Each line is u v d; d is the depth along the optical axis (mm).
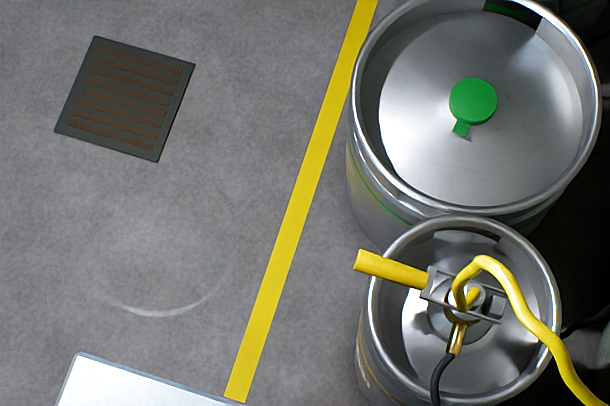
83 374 741
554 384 1571
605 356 1521
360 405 1569
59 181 1705
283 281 1637
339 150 1709
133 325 1621
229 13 1800
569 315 1605
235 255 1654
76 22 1804
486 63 1375
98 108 1742
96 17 1806
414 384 1024
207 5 1807
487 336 1083
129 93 1750
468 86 1329
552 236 1648
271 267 1645
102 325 1623
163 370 1596
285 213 1674
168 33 1791
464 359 1080
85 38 1793
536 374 1025
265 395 1578
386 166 1280
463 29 1405
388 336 1107
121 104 1744
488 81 1361
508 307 1101
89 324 1624
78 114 1740
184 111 1741
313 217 1671
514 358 1094
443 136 1339
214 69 1765
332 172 1696
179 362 1599
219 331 1614
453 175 1330
